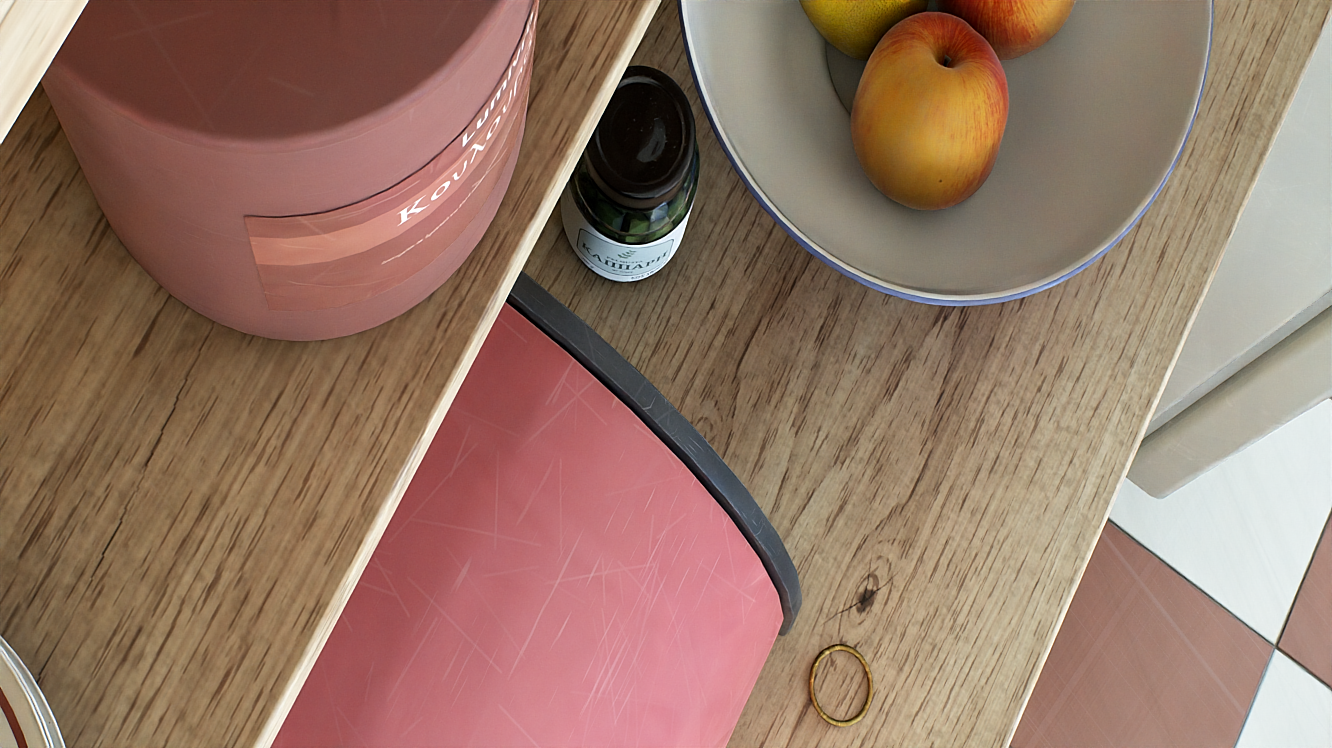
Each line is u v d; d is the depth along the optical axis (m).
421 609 0.701
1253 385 1.505
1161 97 0.883
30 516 0.482
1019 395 0.912
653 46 0.926
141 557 0.483
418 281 0.484
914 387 0.908
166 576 0.483
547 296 0.723
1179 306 0.929
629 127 0.824
